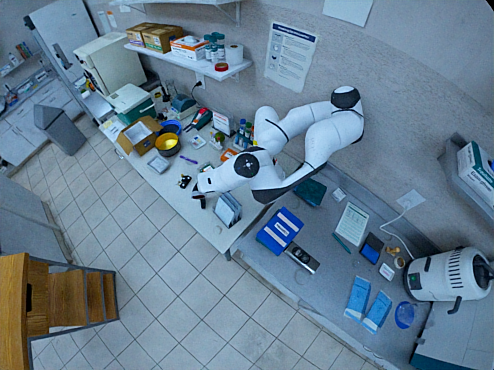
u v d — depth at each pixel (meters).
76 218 1.795
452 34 0.241
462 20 0.201
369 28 0.392
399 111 0.504
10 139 1.788
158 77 1.477
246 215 0.935
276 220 0.798
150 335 1.295
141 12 0.953
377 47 0.417
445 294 0.473
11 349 0.436
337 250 0.803
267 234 0.769
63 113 1.858
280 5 0.508
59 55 1.386
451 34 0.243
